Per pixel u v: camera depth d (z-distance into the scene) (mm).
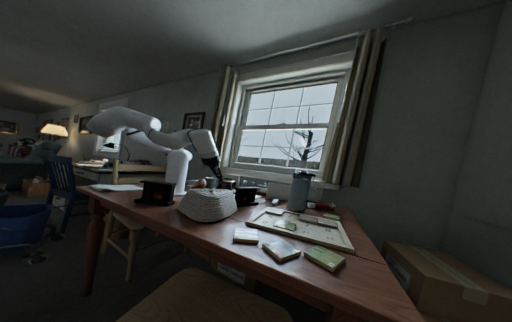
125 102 2264
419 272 474
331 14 862
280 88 1312
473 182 676
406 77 865
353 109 836
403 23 810
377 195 901
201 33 1085
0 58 1711
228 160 1456
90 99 2771
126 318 363
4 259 916
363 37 966
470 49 761
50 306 677
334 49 1038
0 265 869
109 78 1899
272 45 1122
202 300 431
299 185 643
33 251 885
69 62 1640
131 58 1455
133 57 1437
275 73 1211
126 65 1579
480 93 739
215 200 459
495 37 724
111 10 984
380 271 294
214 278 519
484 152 657
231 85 1338
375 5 794
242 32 1041
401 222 848
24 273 833
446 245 741
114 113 519
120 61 1522
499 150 599
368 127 866
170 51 1302
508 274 493
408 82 860
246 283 893
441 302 438
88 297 737
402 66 875
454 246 699
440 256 589
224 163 1413
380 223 889
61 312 658
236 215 532
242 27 1003
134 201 554
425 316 438
